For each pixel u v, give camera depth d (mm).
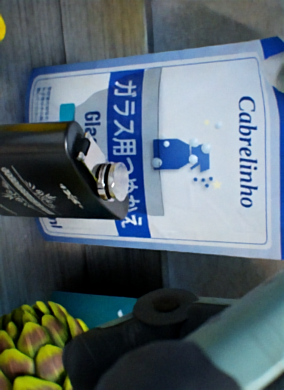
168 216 350
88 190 279
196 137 333
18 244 374
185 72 335
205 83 329
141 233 363
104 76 355
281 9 375
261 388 53
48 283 413
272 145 320
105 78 354
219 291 449
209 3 394
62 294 414
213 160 332
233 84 324
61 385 290
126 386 53
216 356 55
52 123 261
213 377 52
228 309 66
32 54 388
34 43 390
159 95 338
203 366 53
